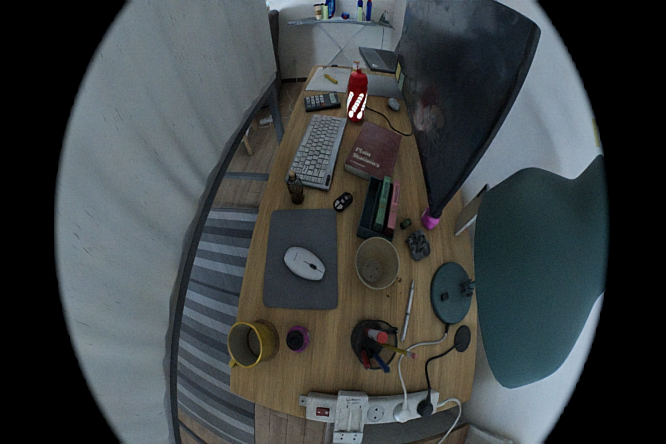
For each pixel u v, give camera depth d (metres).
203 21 0.171
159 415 0.117
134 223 0.162
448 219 0.473
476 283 0.067
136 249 0.166
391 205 0.400
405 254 0.436
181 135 0.257
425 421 0.336
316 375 0.330
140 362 0.130
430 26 0.201
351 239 0.455
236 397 0.800
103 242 0.088
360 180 0.526
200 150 0.324
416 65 0.312
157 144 0.195
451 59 0.170
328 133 0.586
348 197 0.485
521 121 0.214
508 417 0.109
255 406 0.794
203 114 0.302
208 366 0.865
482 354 0.316
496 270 0.055
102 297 0.072
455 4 0.102
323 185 0.504
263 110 1.912
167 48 0.125
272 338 0.337
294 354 0.349
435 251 0.436
